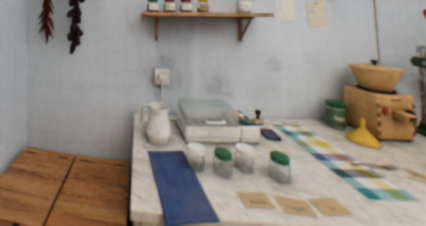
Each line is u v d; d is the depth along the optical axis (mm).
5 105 1035
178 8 1145
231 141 788
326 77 984
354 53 973
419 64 798
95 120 1154
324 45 1002
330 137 790
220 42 1092
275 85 1022
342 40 989
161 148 778
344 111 847
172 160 700
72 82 1197
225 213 482
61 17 1246
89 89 1178
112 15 1198
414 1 947
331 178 571
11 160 1061
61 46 1228
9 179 897
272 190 545
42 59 1238
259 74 1042
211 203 515
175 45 1128
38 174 943
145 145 799
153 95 1120
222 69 1076
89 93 1175
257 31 1066
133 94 1137
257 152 726
